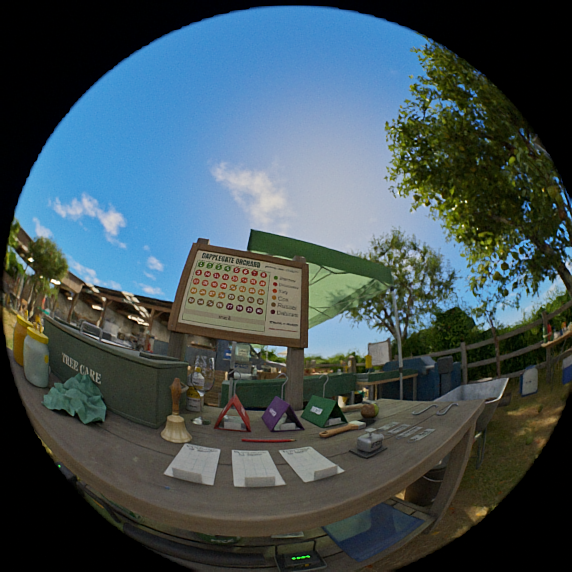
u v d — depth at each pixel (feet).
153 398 0.998
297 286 3.270
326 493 0.509
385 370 9.110
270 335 2.787
